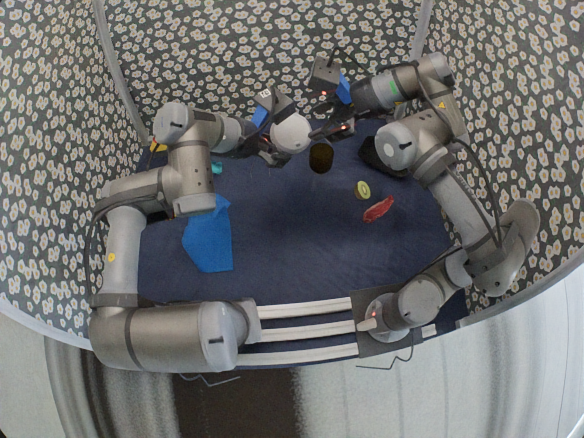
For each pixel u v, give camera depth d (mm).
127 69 671
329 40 718
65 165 472
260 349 610
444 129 318
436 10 521
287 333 610
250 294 685
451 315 635
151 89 779
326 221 797
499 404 863
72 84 431
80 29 353
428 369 1123
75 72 427
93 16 384
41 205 371
